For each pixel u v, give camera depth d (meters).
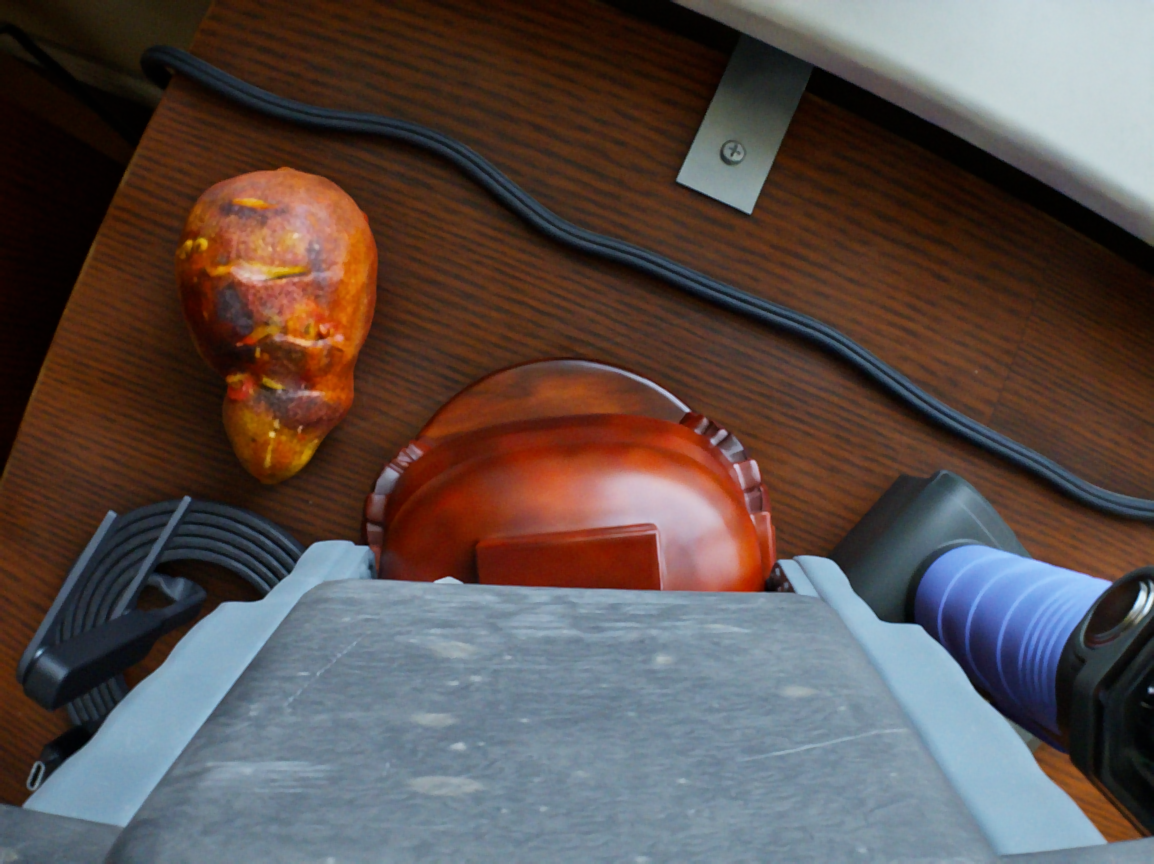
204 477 0.327
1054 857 0.072
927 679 0.137
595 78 0.330
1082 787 0.335
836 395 0.332
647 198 0.330
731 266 0.331
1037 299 0.334
